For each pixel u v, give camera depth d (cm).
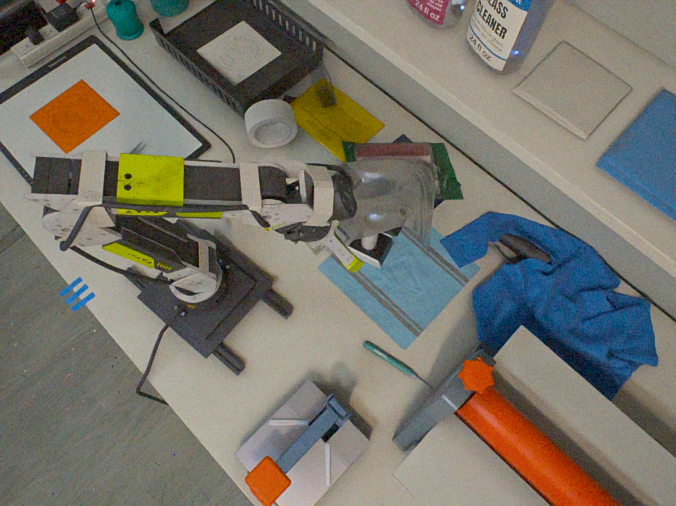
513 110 65.8
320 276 103.1
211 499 167.0
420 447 79.8
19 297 193.4
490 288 99.8
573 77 67.5
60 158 58.9
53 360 184.2
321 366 96.0
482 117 65.4
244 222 66.9
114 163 60.7
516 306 100.4
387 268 103.8
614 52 70.1
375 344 97.7
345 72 123.9
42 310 191.5
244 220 66.1
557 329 95.9
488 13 62.3
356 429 86.7
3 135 114.5
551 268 101.0
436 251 105.5
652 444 80.3
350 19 71.8
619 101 66.2
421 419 81.6
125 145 113.8
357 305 100.7
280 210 64.3
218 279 91.0
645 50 70.3
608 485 77.8
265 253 104.9
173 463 171.2
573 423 81.5
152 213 61.2
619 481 78.1
